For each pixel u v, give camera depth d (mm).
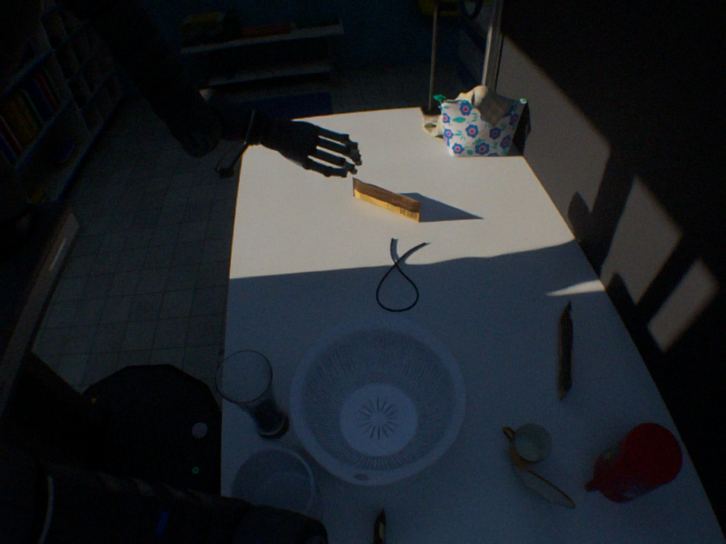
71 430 1001
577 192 936
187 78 581
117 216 2177
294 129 720
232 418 712
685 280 628
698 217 582
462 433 690
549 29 911
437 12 1094
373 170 1152
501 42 1182
